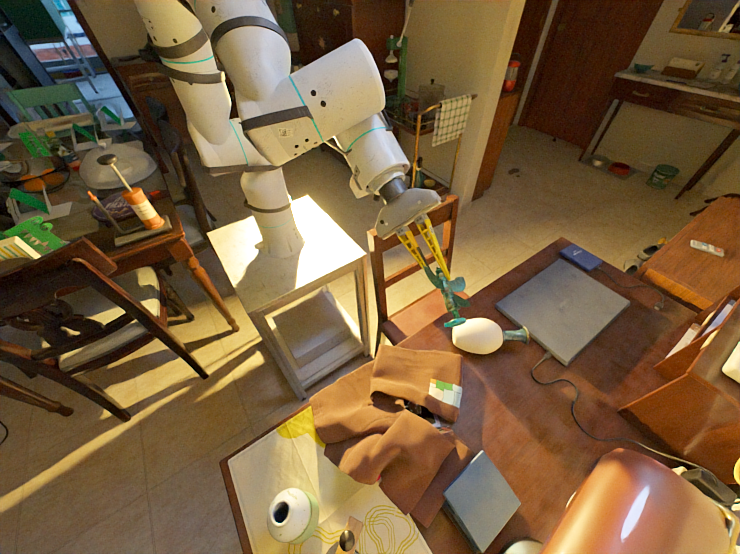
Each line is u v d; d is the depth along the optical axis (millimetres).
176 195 1809
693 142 2536
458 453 584
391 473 548
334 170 2969
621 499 276
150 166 1435
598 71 2874
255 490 559
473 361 737
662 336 782
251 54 396
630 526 259
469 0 1633
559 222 2347
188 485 1180
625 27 2591
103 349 1100
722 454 508
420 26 1971
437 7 1810
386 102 2121
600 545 254
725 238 1024
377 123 494
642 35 2507
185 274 1986
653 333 789
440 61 1958
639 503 270
